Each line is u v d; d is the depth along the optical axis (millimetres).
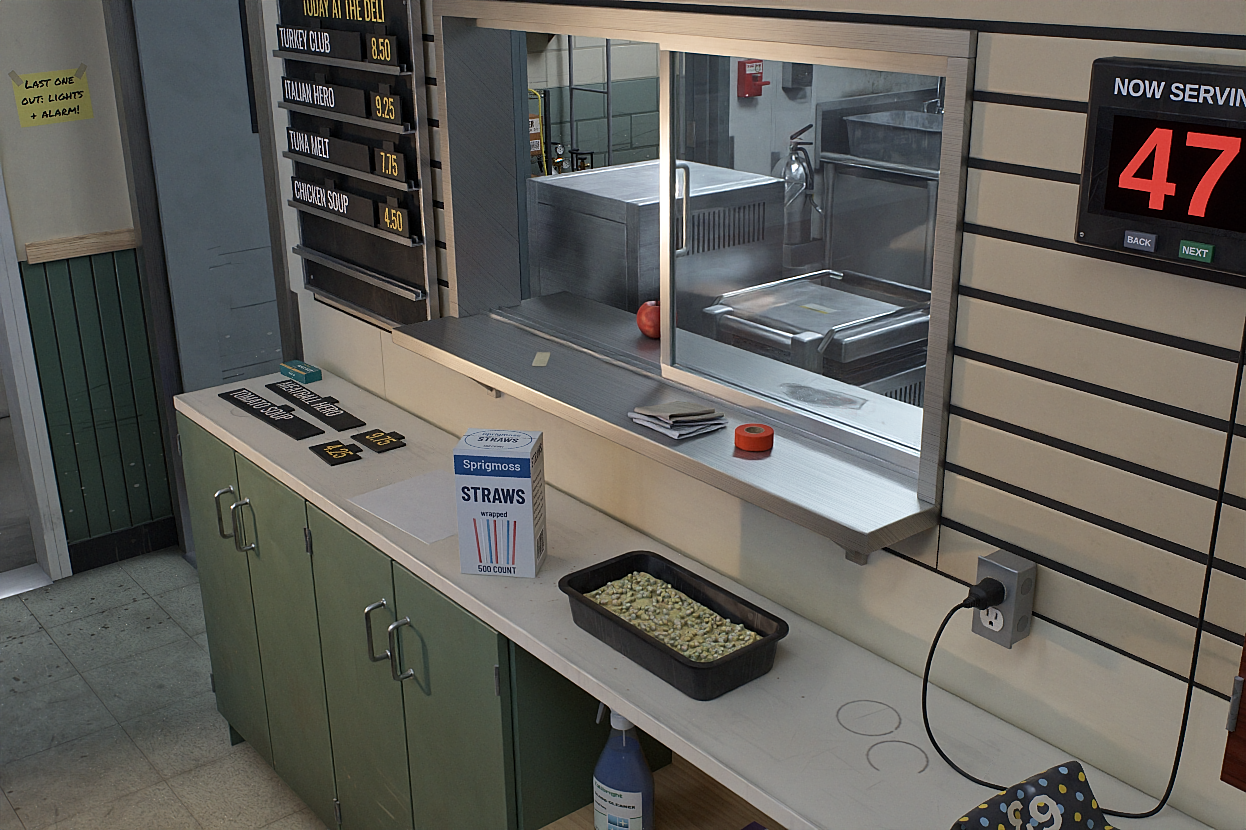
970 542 1661
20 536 4306
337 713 2532
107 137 3774
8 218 3652
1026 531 1588
